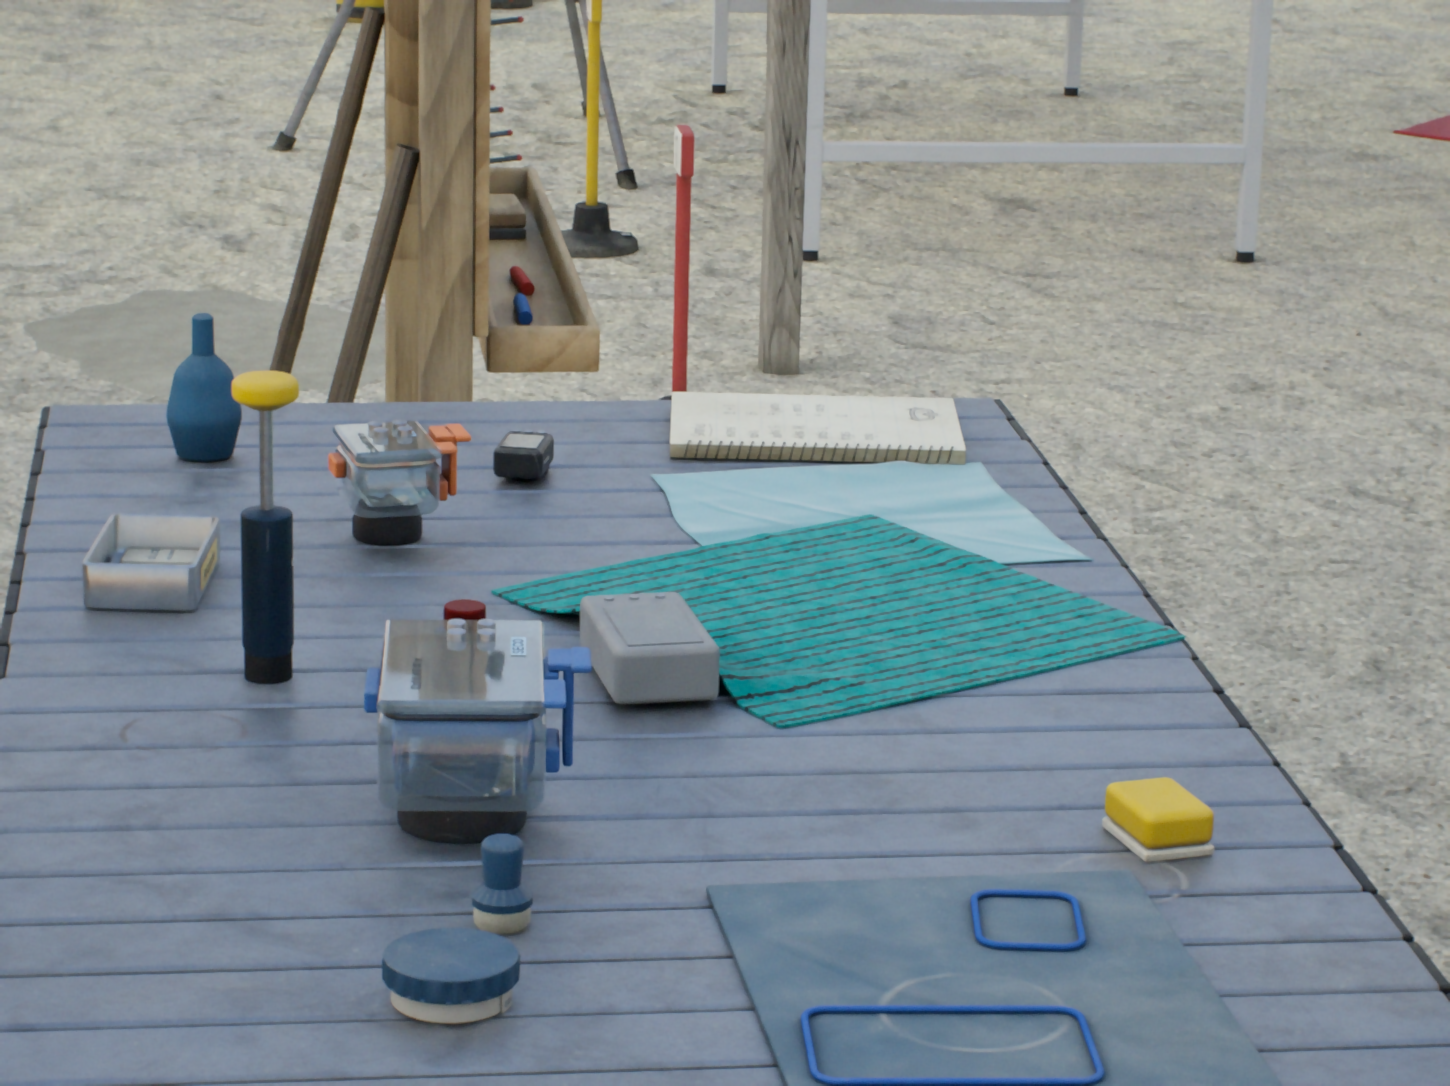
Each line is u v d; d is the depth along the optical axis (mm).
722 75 8395
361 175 7416
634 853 1917
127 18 9219
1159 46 9201
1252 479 5437
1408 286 6689
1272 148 7936
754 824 1961
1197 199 7394
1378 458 5565
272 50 8818
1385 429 5728
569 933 1815
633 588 2342
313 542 2427
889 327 6289
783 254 5900
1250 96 6753
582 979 1763
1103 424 5714
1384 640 4729
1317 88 8672
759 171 7556
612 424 2729
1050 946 1796
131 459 2606
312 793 1989
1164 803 1932
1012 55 9015
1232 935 1833
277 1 9540
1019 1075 1662
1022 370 6027
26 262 6598
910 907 1846
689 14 9503
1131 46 9190
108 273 6531
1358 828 4091
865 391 5872
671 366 5994
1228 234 7081
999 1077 1659
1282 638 4726
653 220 7073
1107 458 5527
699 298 6460
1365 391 5951
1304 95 8577
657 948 1800
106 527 2344
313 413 2738
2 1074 1647
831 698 2151
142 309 6261
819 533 2465
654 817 1972
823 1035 1698
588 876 1885
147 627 2250
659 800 1992
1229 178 7608
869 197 7332
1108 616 2311
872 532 2470
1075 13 8432
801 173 5865
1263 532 5177
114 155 7549
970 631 2275
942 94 8470
